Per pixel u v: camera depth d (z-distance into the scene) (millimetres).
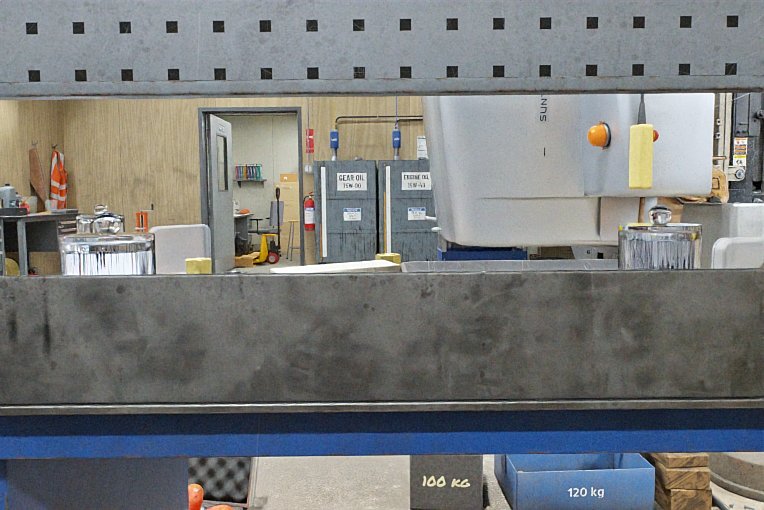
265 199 12988
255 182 12960
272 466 2665
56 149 8338
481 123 3203
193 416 561
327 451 564
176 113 8509
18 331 521
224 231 9438
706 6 550
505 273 517
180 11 550
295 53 553
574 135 3197
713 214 2873
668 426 562
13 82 540
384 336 521
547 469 2543
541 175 3248
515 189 3270
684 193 2715
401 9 550
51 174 8169
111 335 521
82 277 517
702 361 523
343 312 520
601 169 2993
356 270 813
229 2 549
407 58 553
